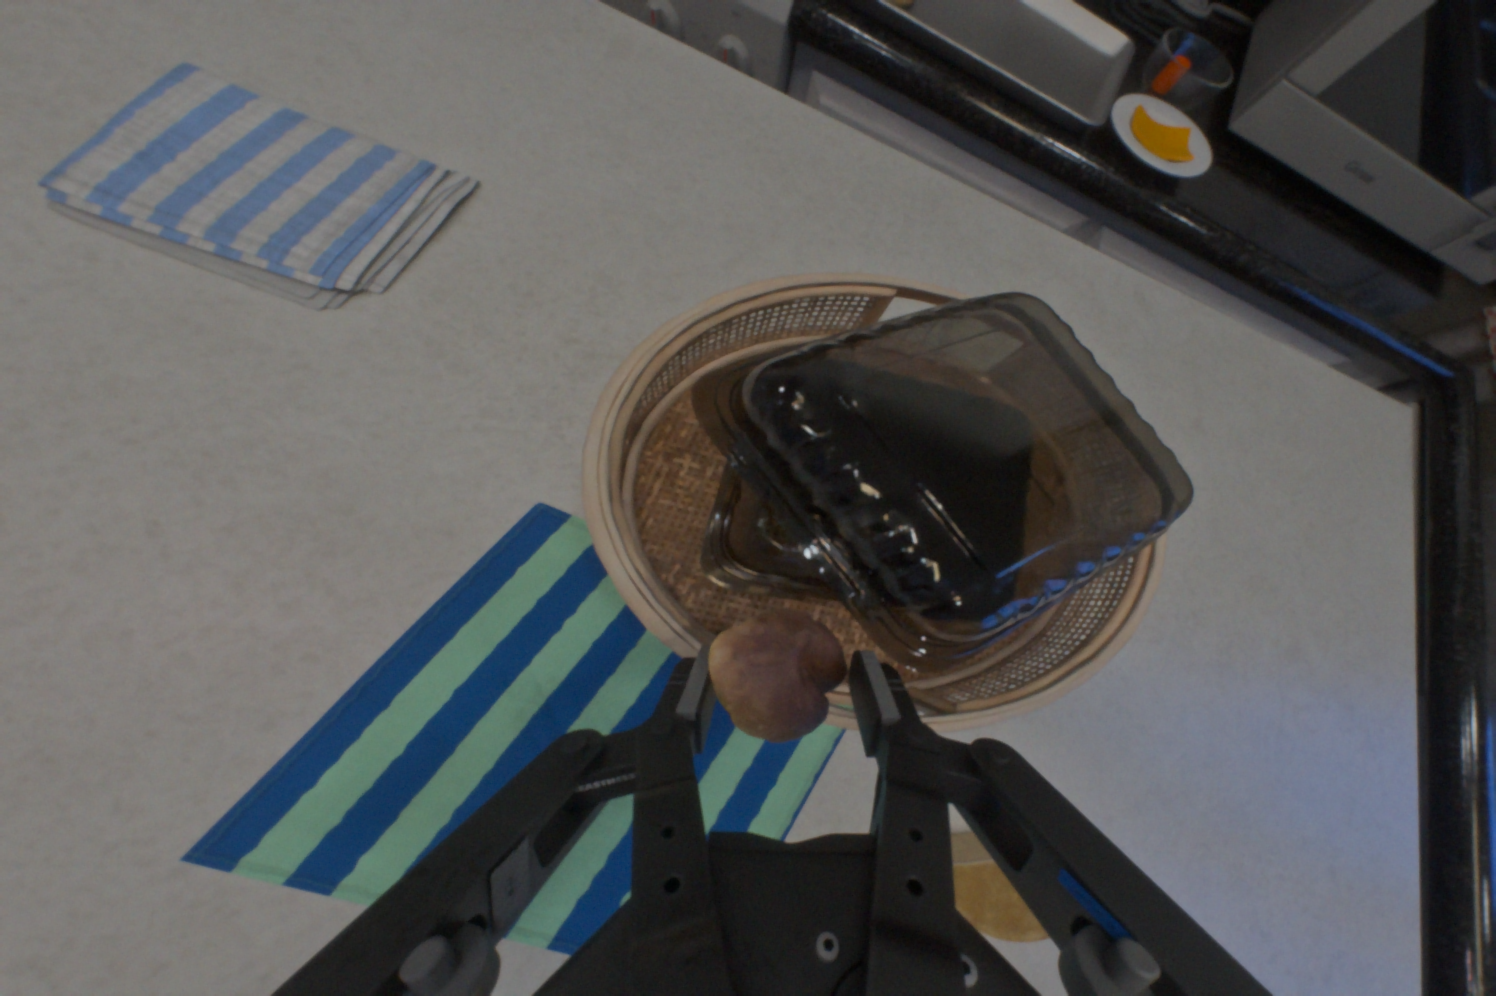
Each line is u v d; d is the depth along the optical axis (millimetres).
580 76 337
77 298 229
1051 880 74
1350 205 552
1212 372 453
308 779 211
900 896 61
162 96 244
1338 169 522
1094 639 259
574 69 337
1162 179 486
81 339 226
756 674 118
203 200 242
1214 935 314
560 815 90
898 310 366
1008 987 55
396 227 267
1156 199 483
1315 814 361
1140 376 423
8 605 199
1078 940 64
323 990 50
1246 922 323
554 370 283
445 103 304
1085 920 72
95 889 187
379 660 227
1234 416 446
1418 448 583
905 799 77
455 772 225
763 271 340
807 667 134
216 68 271
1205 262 531
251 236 245
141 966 185
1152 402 420
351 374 253
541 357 283
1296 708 381
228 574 220
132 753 198
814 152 380
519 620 247
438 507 250
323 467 240
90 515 212
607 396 210
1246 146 549
